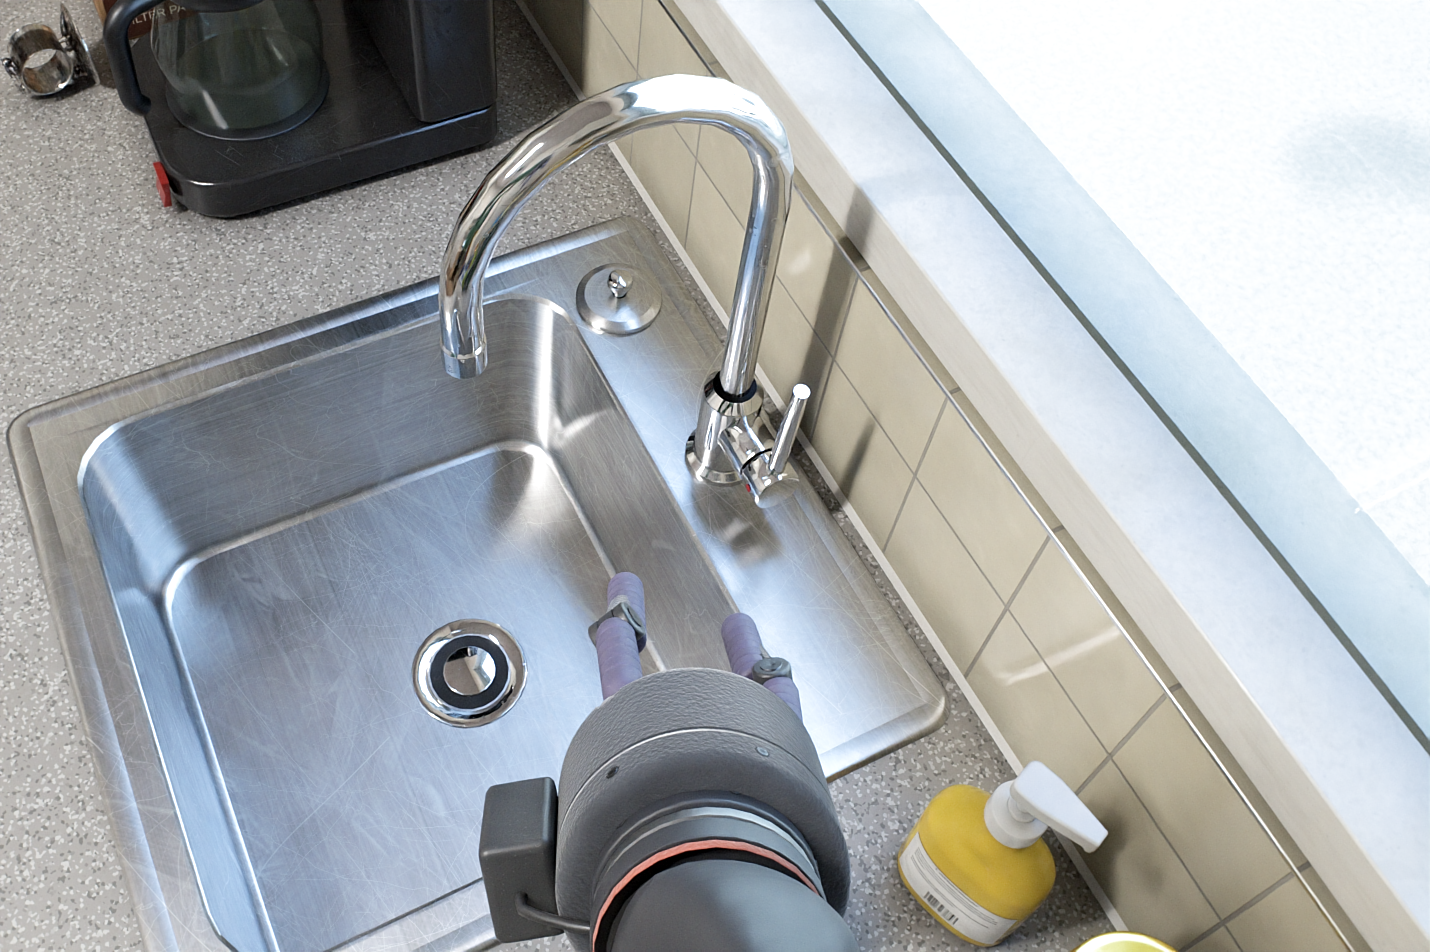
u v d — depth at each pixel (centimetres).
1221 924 69.4
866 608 89.5
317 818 97.1
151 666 90.7
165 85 107.9
